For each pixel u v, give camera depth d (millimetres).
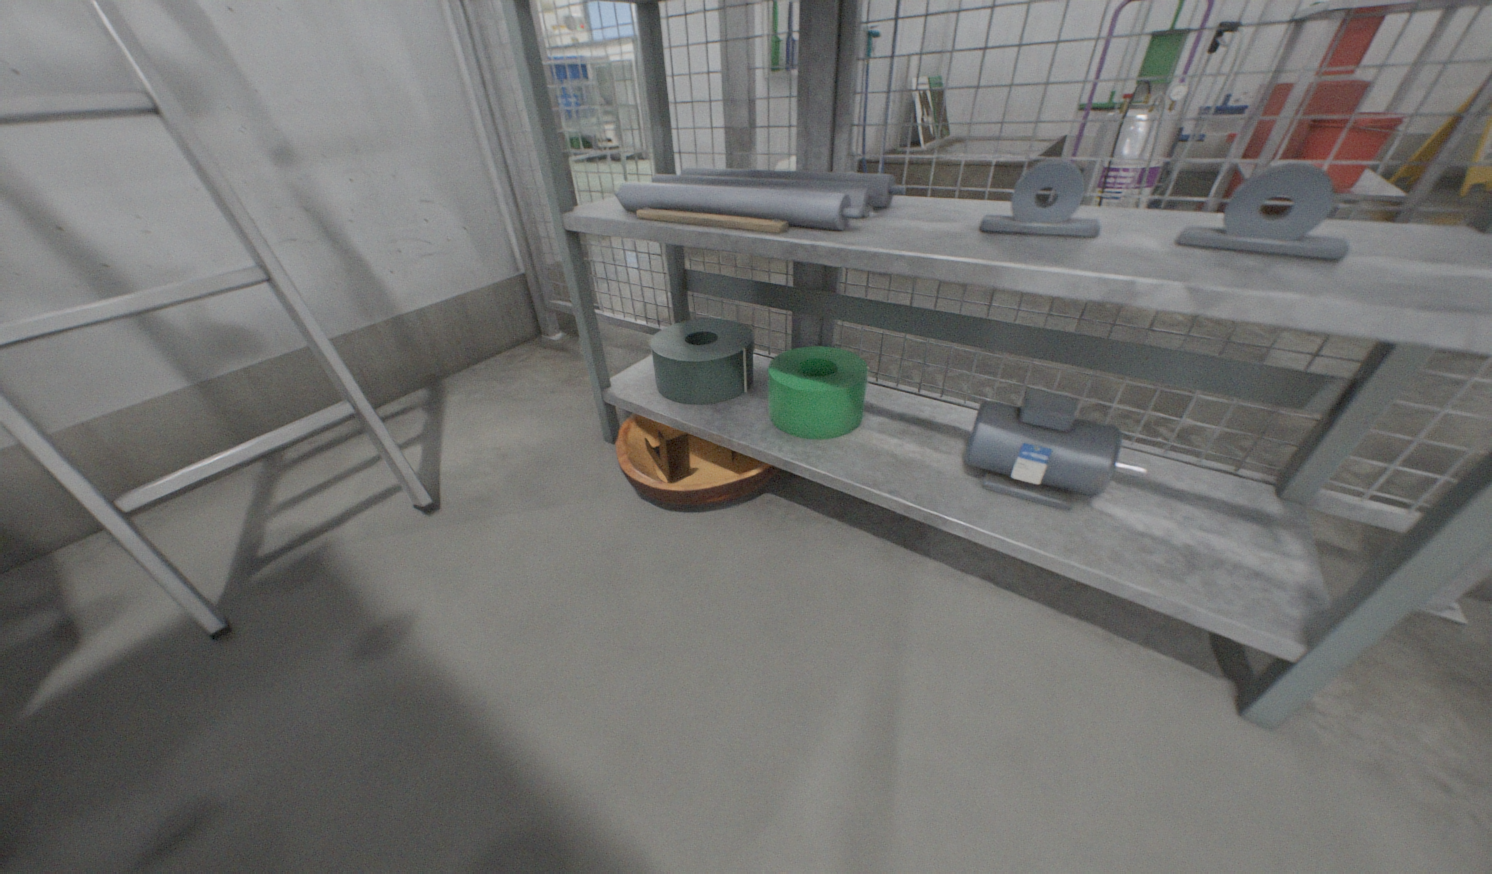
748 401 1145
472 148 1548
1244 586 677
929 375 1515
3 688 842
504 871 603
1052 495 817
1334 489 1033
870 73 3422
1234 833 591
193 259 1146
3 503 1032
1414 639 768
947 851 593
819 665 790
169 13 1016
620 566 979
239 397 1281
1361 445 1139
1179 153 3796
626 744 712
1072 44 3842
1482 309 418
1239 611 647
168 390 1177
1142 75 3622
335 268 1363
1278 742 665
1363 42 3033
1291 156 2797
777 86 2656
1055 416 764
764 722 725
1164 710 706
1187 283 504
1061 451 773
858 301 1086
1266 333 1607
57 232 988
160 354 1149
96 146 994
